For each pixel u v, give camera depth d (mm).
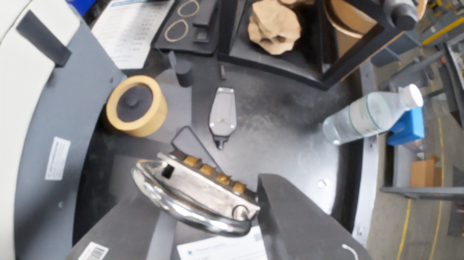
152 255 55
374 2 109
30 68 63
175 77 305
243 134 322
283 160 330
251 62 309
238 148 320
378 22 134
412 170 1173
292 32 276
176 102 305
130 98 243
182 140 265
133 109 255
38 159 139
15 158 76
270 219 78
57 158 174
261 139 326
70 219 224
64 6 59
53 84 127
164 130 301
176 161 74
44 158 150
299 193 86
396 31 131
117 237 55
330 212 342
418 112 211
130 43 293
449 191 660
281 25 274
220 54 296
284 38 284
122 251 51
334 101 351
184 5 307
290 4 315
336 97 352
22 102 69
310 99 342
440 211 1559
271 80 332
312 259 54
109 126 289
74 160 214
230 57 302
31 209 136
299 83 340
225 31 233
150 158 299
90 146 282
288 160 332
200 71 314
